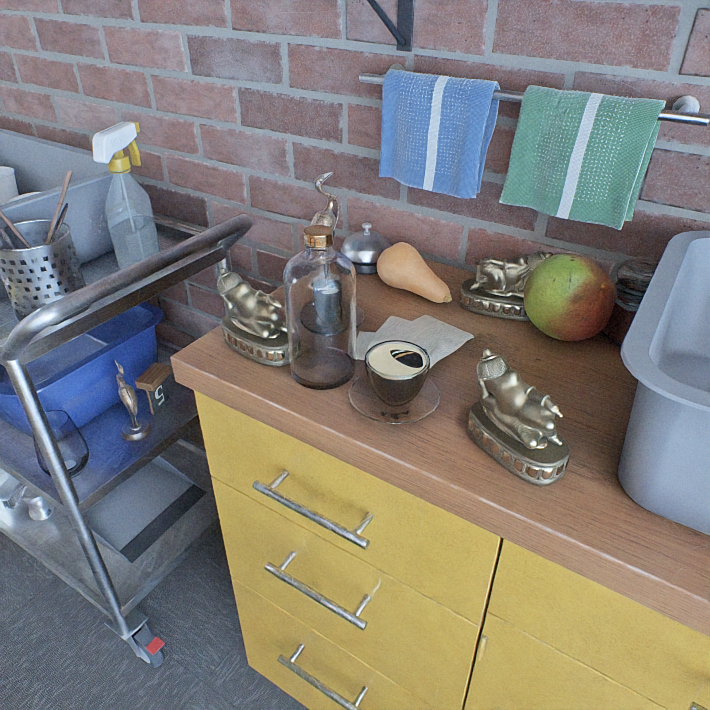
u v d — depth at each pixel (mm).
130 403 1103
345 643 910
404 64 830
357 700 927
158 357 1387
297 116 972
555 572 577
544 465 544
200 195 1201
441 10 767
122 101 1190
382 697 931
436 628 745
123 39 1103
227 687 1275
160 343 1413
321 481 727
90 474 1083
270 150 1039
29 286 859
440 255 952
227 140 1084
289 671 1098
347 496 711
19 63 1317
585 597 571
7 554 1549
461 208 891
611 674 604
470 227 898
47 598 1446
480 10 741
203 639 1362
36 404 872
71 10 1142
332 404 659
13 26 1263
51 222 916
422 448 602
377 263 856
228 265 1129
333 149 968
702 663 529
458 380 696
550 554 533
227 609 1423
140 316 1300
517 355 738
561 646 627
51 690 1268
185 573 1504
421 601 734
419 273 829
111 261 1086
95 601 1203
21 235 898
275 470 774
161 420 1205
